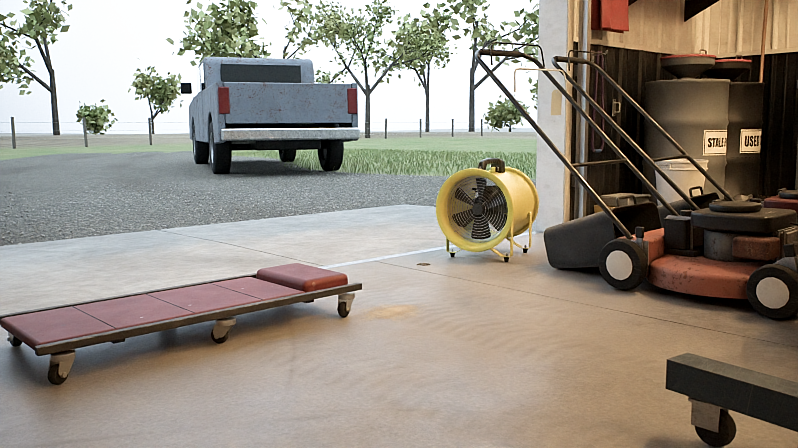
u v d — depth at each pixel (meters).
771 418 1.223
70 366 1.728
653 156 4.210
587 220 2.849
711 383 1.309
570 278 2.866
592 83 4.140
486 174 3.163
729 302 2.453
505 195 3.134
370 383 1.702
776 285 2.191
